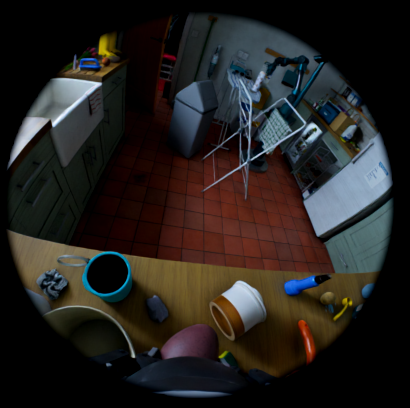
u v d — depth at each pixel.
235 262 1.509
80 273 0.368
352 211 1.606
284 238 1.860
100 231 1.304
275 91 2.645
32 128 0.565
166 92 2.912
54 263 0.359
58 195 0.873
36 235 0.719
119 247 1.282
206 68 2.415
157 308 0.363
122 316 0.347
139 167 1.819
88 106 0.916
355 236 1.632
